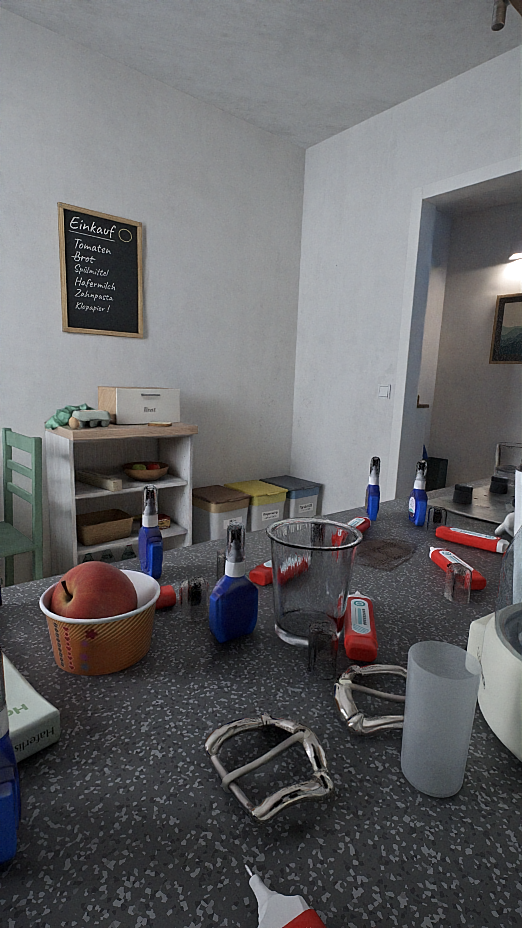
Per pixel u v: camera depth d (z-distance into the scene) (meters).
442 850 0.231
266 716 0.301
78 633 0.342
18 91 1.951
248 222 2.760
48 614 0.345
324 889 0.212
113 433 2.034
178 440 2.426
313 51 2.057
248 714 0.319
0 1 1.841
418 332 2.522
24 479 2.214
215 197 2.599
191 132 2.451
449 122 2.231
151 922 0.196
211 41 2.019
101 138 2.182
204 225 2.585
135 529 2.339
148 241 2.402
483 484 1.087
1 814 0.207
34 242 2.079
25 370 2.140
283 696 0.339
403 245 2.474
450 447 4.243
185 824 0.240
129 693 0.336
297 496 2.893
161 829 0.237
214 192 2.590
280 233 2.920
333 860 0.225
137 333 2.436
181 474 2.433
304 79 2.252
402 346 2.514
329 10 1.825
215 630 0.396
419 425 2.804
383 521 0.771
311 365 3.064
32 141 2.012
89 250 2.221
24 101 1.970
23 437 1.861
